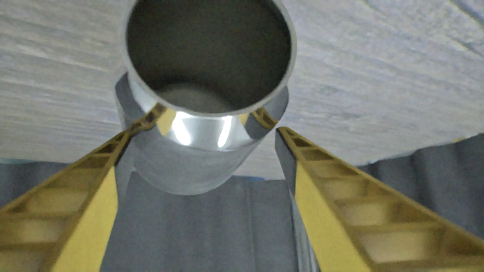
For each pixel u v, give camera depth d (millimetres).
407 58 341
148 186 675
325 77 365
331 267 94
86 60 300
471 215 626
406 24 287
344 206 98
